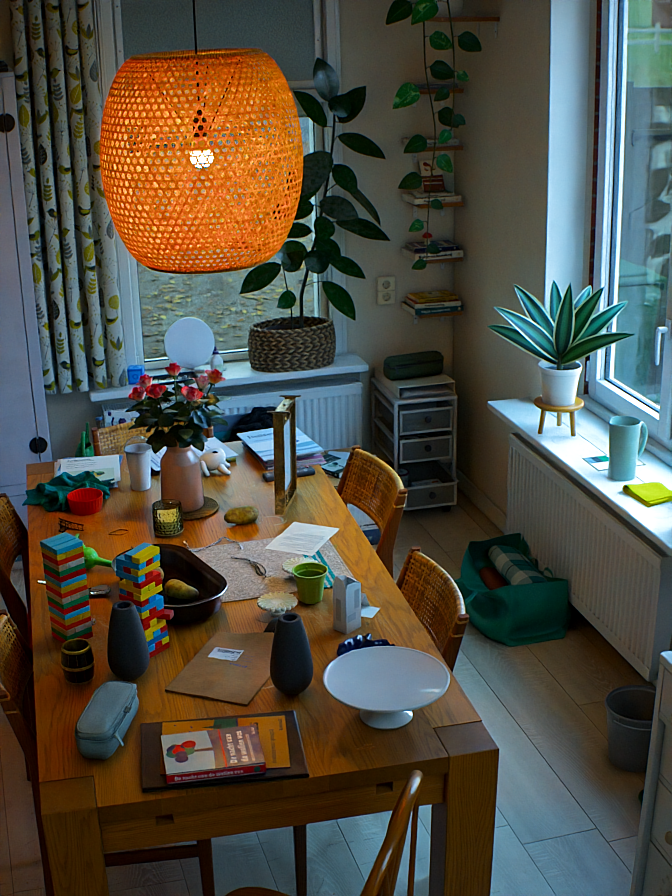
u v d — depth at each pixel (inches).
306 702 112.98
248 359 223.78
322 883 135.62
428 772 104.64
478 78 199.01
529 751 156.92
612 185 178.03
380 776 103.82
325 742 107.03
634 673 172.94
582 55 173.81
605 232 180.81
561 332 174.66
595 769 152.63
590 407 192.40
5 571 150.74
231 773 101.60
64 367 206.58
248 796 102.04
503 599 180.48
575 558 178.12
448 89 188.86
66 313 208.21
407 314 225.02
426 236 215.38
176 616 125.66
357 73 205.09
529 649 180.37
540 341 176.21
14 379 195.57
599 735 159.38
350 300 214.48
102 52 193.36
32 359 194.95
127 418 207.30
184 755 103.04
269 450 166.84
